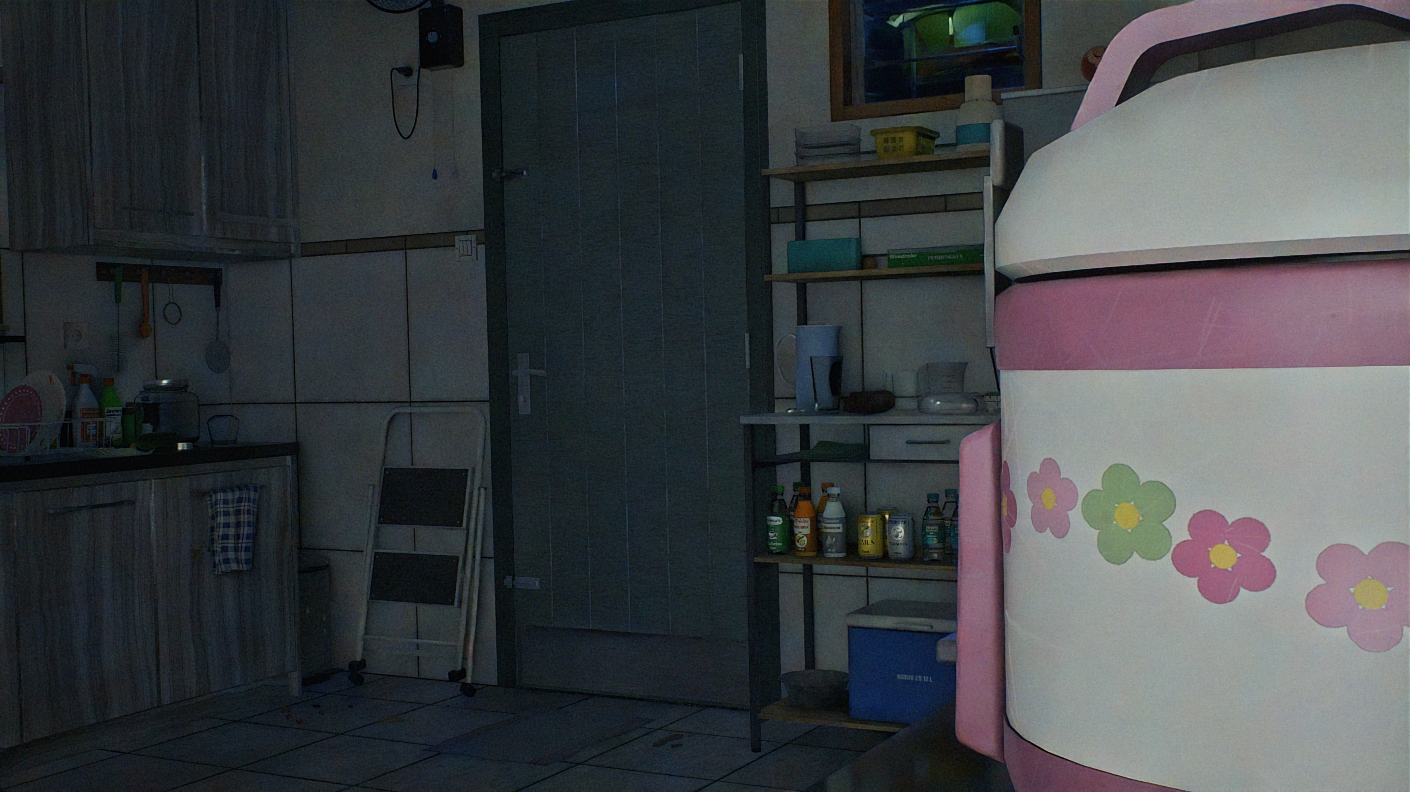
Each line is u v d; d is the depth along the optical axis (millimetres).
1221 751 450
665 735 4266
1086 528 483
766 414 4084
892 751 714
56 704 4102
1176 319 451
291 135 5251
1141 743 468
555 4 4747
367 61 5117
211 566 4578
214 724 4530
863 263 4147
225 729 4464
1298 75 460
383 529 5164
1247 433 441
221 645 4611
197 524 4532
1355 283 423
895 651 3901
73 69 4522
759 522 4481
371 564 5019
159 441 4664
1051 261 495
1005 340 528
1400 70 441
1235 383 443
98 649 4221
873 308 4295
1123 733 473
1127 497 468
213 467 4612
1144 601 466
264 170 5137
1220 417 446
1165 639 461
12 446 4288
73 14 4512
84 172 4517
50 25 4561
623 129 4648
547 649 4854
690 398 4574
